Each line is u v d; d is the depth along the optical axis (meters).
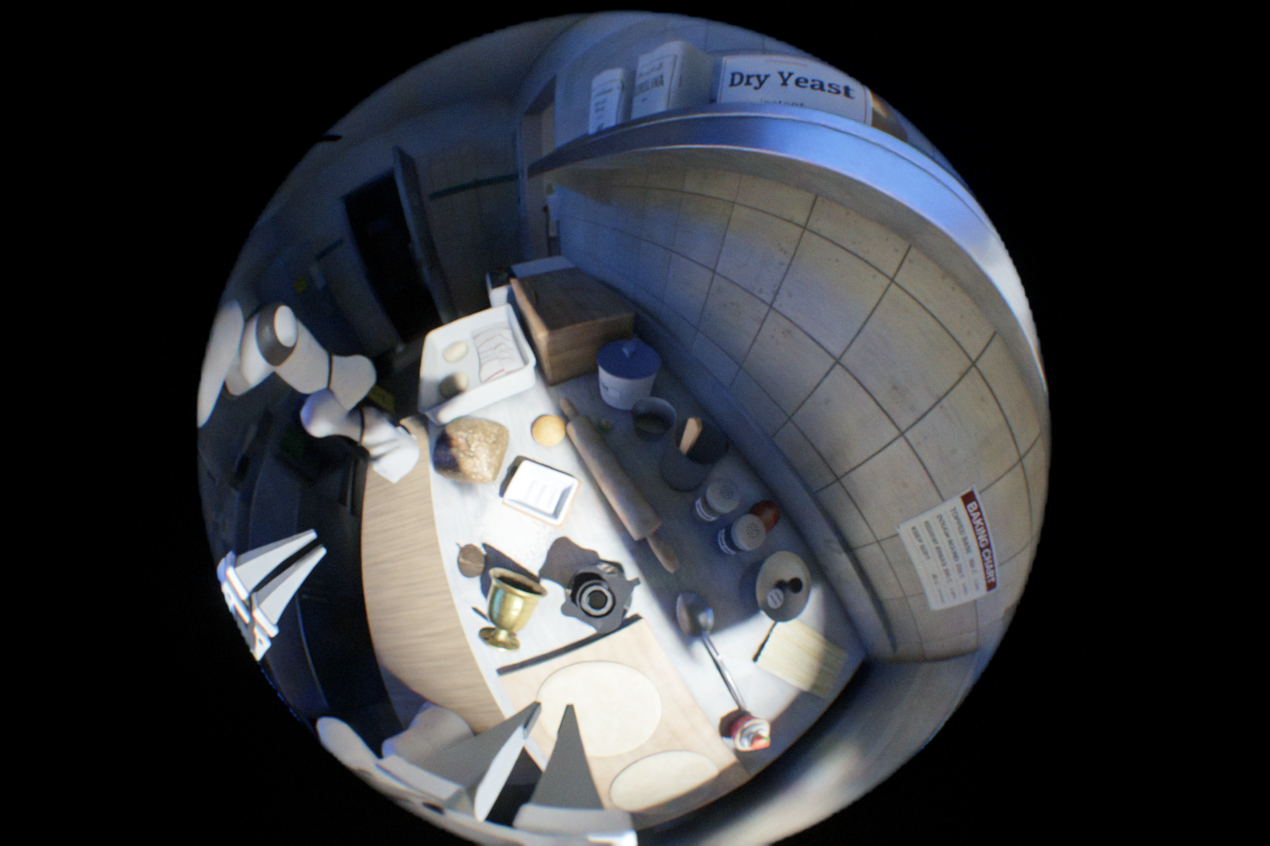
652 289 0.602
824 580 0.357
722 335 0.466
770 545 0.405
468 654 0.361
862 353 0.225
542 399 0.565
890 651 0.181
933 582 0.141
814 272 0.236
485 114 0.631
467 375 0.594
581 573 0.298
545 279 0.628
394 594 0.393
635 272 0.630
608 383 0.506
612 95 0.143
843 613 0.310
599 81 0.120
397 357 2.000
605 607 0.263
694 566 0.383
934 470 0.157
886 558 0.242
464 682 0.316
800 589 0.268
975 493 0.088
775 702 0.226
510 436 0.501
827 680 0.225
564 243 0.997
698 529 0.421
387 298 2.685
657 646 0.291
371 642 0.614
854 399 0.262
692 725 0.209
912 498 0.195
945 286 0.076
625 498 0.391
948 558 0.122
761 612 0.289
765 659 0.274
